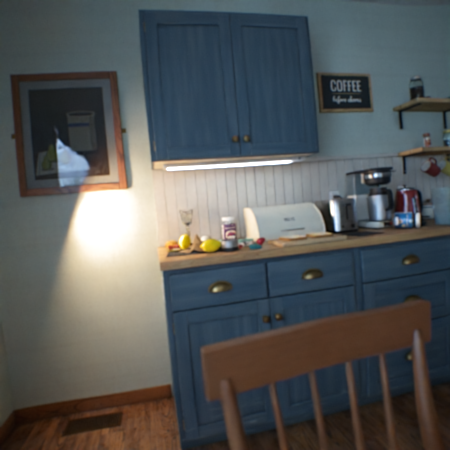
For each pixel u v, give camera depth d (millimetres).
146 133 1913
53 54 1790
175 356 1417
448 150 2119
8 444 1653
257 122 1733
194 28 1649
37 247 1800
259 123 1736
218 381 508
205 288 1417
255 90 1726
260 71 1730
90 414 1835
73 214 1838
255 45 1720
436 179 2355
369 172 1927
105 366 1894
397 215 1769
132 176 1902
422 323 624
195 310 1410
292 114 1775
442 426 1508
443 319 1701
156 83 1608
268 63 1738
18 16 1746
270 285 1482
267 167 2069
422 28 2313
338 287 1570
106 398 1887
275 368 544
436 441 582
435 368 1699
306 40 1774
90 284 1866
